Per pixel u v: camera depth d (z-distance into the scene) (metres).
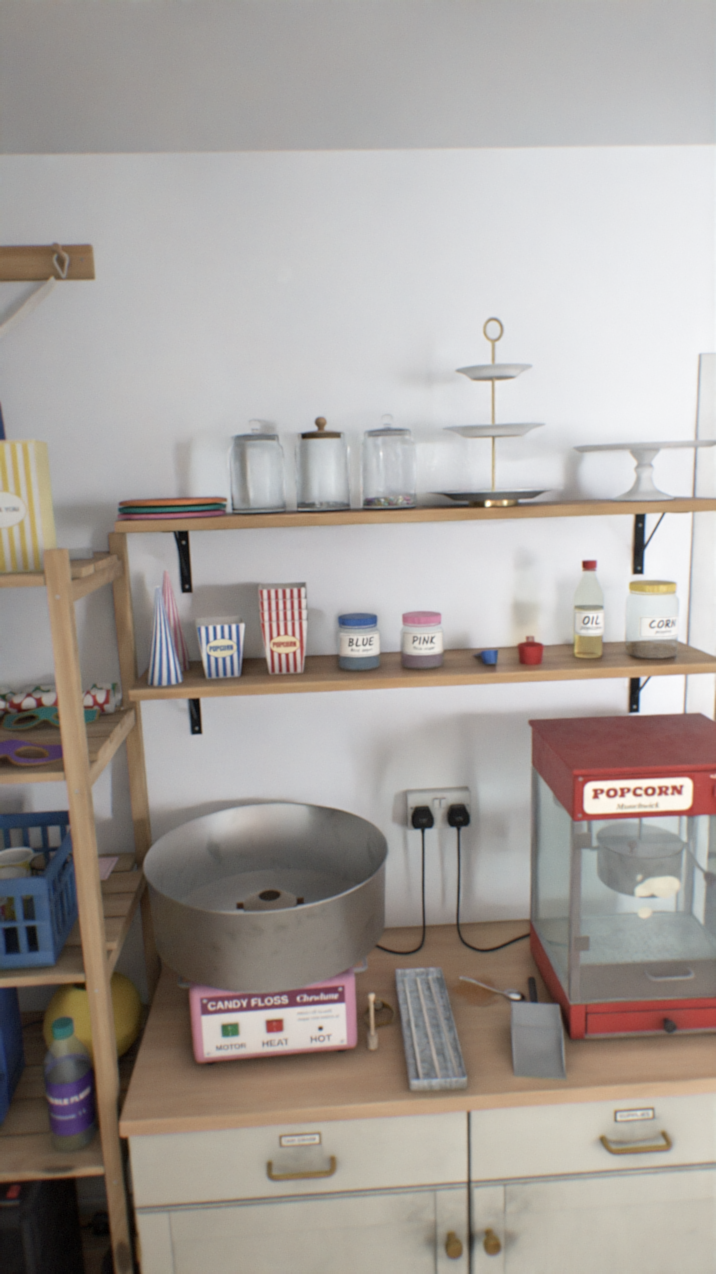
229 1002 1.480
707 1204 1.497
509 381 1.749
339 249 1.682
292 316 1.700
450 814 1.857
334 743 1.871
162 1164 1.416
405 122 1.529
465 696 1.869
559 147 1.672
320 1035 1.508
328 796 1.893
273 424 1.737
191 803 1.877
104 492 1.742
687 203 1.705
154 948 1.871
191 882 1.747
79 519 1.749
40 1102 1.627
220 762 1.864
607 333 1.743
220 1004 1.479
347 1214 1.451
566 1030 1.554
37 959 1.407
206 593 1.793
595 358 1.751
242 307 1.692
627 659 1.682
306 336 1.709
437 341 1.726
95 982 1.401
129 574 1.745
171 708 1.835
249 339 1.704
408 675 1.610
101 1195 2.047
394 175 1.663
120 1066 1.721
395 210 1.675
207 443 1.736
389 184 1.666
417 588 1.818
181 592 1.790
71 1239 1.725
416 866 1.937
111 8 1.133
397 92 1.409
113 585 1.719
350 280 1.694
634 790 1.451
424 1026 1.596
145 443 1.729
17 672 1.800
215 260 1.672
